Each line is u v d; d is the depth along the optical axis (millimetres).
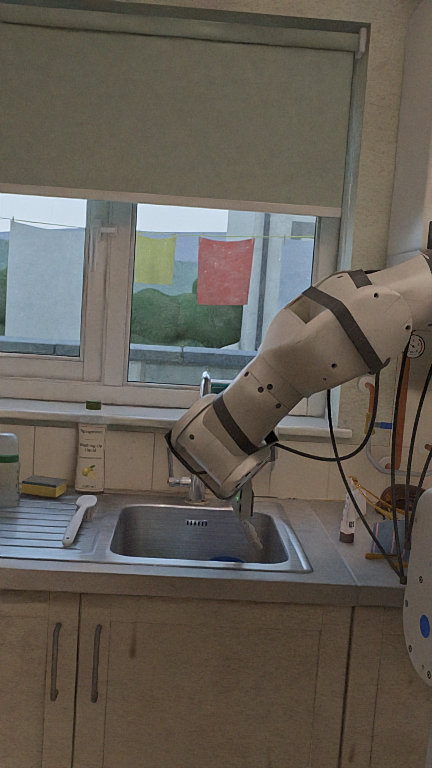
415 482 1935
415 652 1022
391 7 1814
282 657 1373
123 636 1356
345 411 1916
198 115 1878
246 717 1382
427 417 1918
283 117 1888
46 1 1818
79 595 1342
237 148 1892
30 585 1314
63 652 1351
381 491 1934
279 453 1912
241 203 1899
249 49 1865
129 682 1366
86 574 1317
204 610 1354
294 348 934
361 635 1369
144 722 1375
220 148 1891
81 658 1354
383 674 1382
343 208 2010
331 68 1878
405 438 1922
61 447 1887
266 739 1389
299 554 1478
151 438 1894
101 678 1360
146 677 1366
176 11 1826
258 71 1872
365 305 921
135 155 1885
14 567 1314
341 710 1386
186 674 1369
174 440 1067
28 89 1853
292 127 1891
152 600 1348
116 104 1867
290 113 1886
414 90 1713
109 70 1856
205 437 1029
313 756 1393
